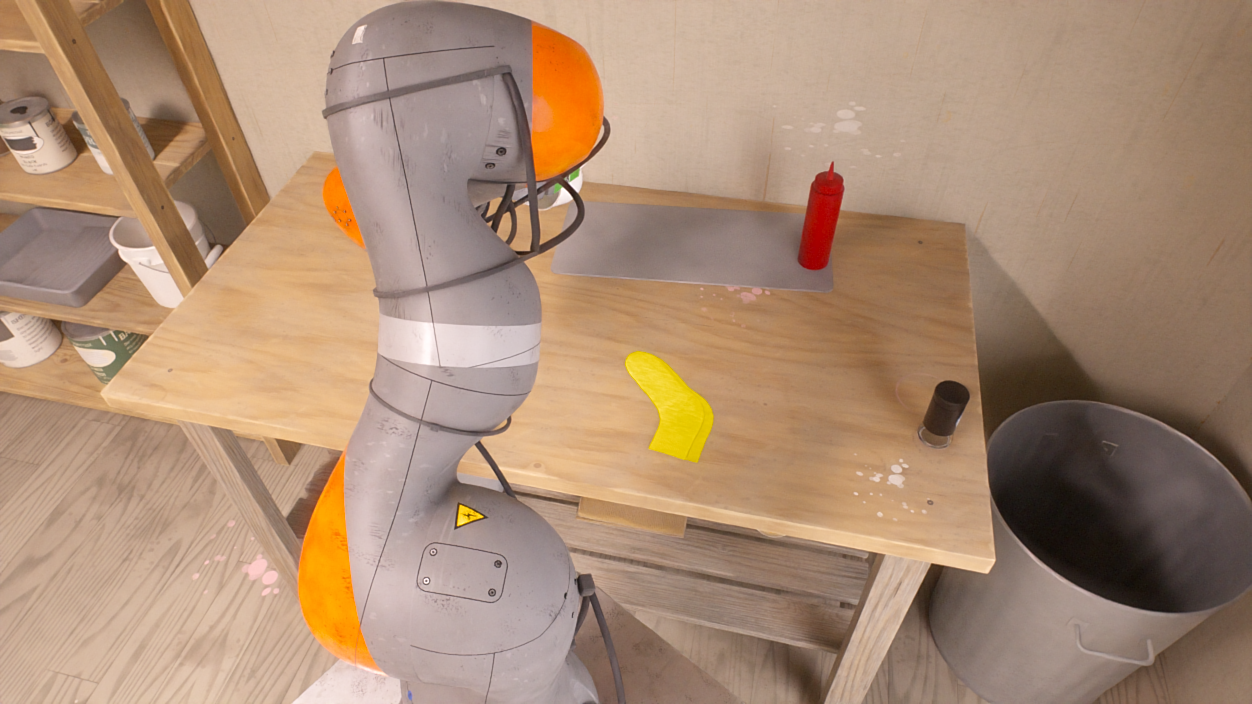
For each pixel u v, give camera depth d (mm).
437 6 606
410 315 627
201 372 1329
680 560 1675
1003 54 1294
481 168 646
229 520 2070
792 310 1378
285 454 2155
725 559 1673
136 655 1832
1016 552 1371
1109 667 1443
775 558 1670
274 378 1314
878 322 1350
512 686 695
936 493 1116
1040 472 1691
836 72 1380
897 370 1275
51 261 2013
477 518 672
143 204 1563
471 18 608
